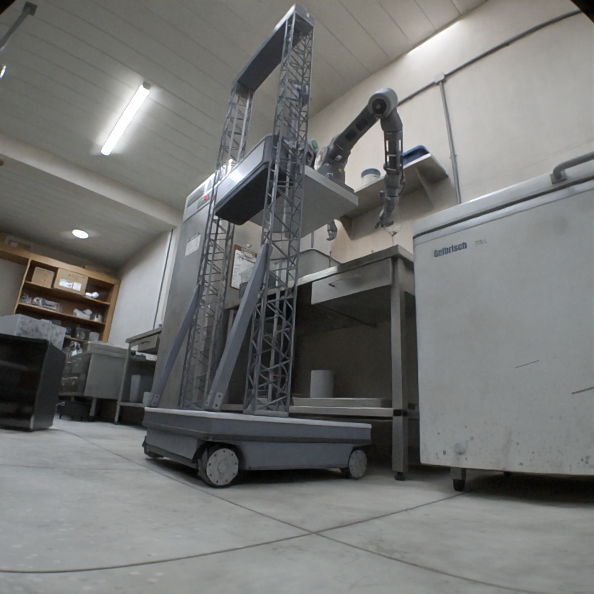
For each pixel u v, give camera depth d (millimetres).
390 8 2240
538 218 916
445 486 1060
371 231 2356
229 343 968
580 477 1197
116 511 557
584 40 1529
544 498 840
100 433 2098
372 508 741
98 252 6465
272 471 1214
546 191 916
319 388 2033
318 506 737
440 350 1038
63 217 5278
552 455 758
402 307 1344
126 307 6040
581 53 1542
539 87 1706
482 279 997
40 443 1254
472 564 418
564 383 781
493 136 1858
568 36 1606
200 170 4110
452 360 1003
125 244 6089
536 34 1762
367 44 2526
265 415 964
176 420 1030
